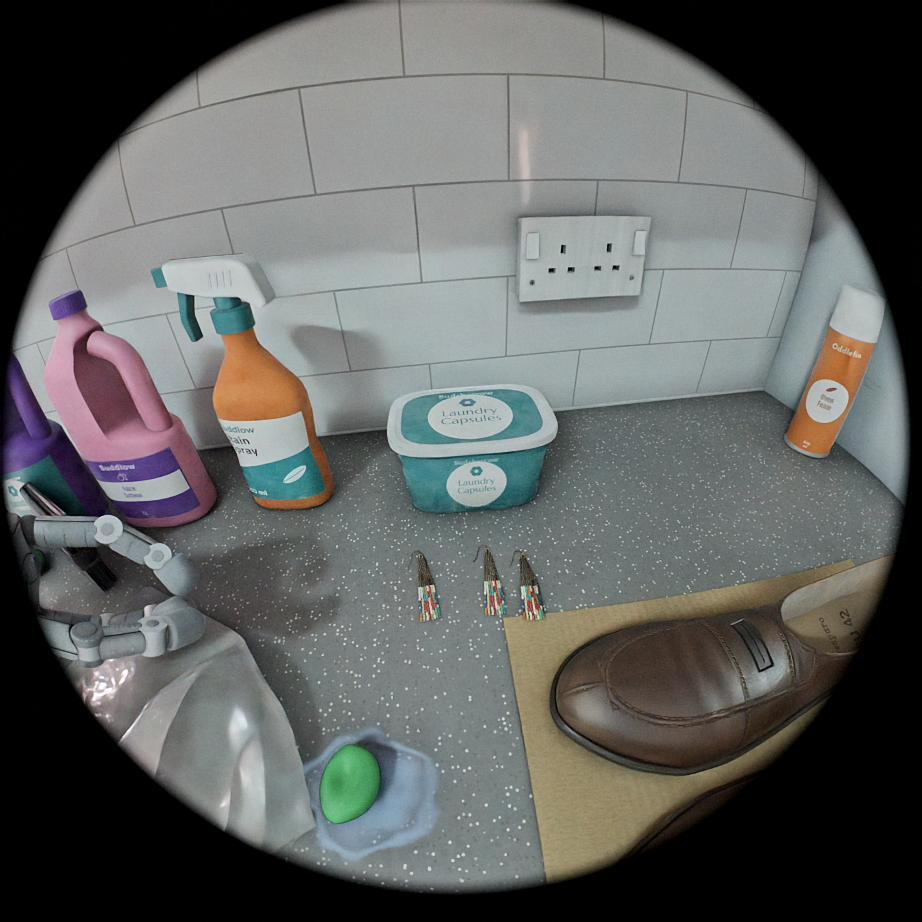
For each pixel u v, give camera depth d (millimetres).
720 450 467
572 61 331
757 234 448
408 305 455
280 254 406
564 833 186
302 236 399
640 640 244
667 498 406
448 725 244
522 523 389
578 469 453
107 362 341
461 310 466
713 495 404
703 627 235
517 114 357
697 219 433
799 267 478
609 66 335
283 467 384
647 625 258
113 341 309
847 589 251
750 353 549
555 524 386
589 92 350
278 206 379
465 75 333
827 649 229
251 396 340
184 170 344
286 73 311
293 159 357
